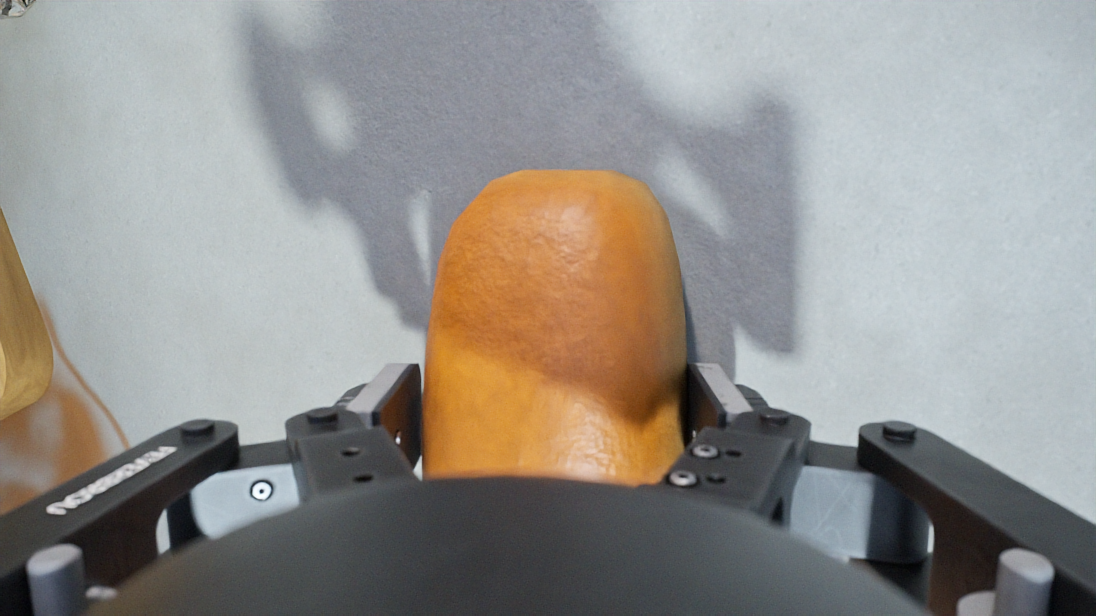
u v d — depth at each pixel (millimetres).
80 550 83
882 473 112
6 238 264
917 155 150
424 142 194
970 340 150
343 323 212
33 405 272
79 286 255
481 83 185
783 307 164
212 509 116
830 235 158
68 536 86
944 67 146
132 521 96
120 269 246
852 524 117
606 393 140
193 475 109
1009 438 150
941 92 146
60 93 246
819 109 156
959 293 150
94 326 254
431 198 195
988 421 151
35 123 253
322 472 91
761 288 165
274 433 228
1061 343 144
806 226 160
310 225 212
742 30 160
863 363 159
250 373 229
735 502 77
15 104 256
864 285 157
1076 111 138
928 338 153
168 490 103
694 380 156
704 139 166
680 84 166
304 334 218
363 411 133
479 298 149
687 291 172
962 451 110
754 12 158
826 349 161
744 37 160
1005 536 86
